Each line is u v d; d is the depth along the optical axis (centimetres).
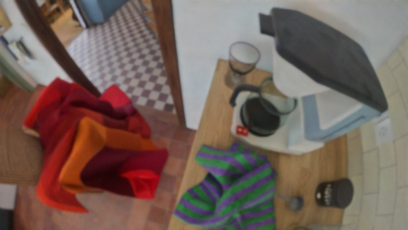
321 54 16.2
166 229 105.6
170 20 45.7
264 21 18.9
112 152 82.6
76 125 60.3
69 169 57.5
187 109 108.9
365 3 18.0
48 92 70.6
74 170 61.0
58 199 56.7
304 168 41.9
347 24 27.1
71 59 99.6
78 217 100.1
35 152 64.6
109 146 80.1
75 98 86.4
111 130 85.2
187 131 141.4
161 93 157.0
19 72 118.5
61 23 238.9
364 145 35.9
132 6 239.6
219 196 36.3
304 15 20.9
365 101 14.7
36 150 66.6
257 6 35.4
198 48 56.9
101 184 85.5
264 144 41.3
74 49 190.2
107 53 182.4
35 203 94.5
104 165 85.8
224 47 53.2
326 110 24.4
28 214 85.0
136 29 204.0
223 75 55.0
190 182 40.0
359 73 15.9
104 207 108.4
